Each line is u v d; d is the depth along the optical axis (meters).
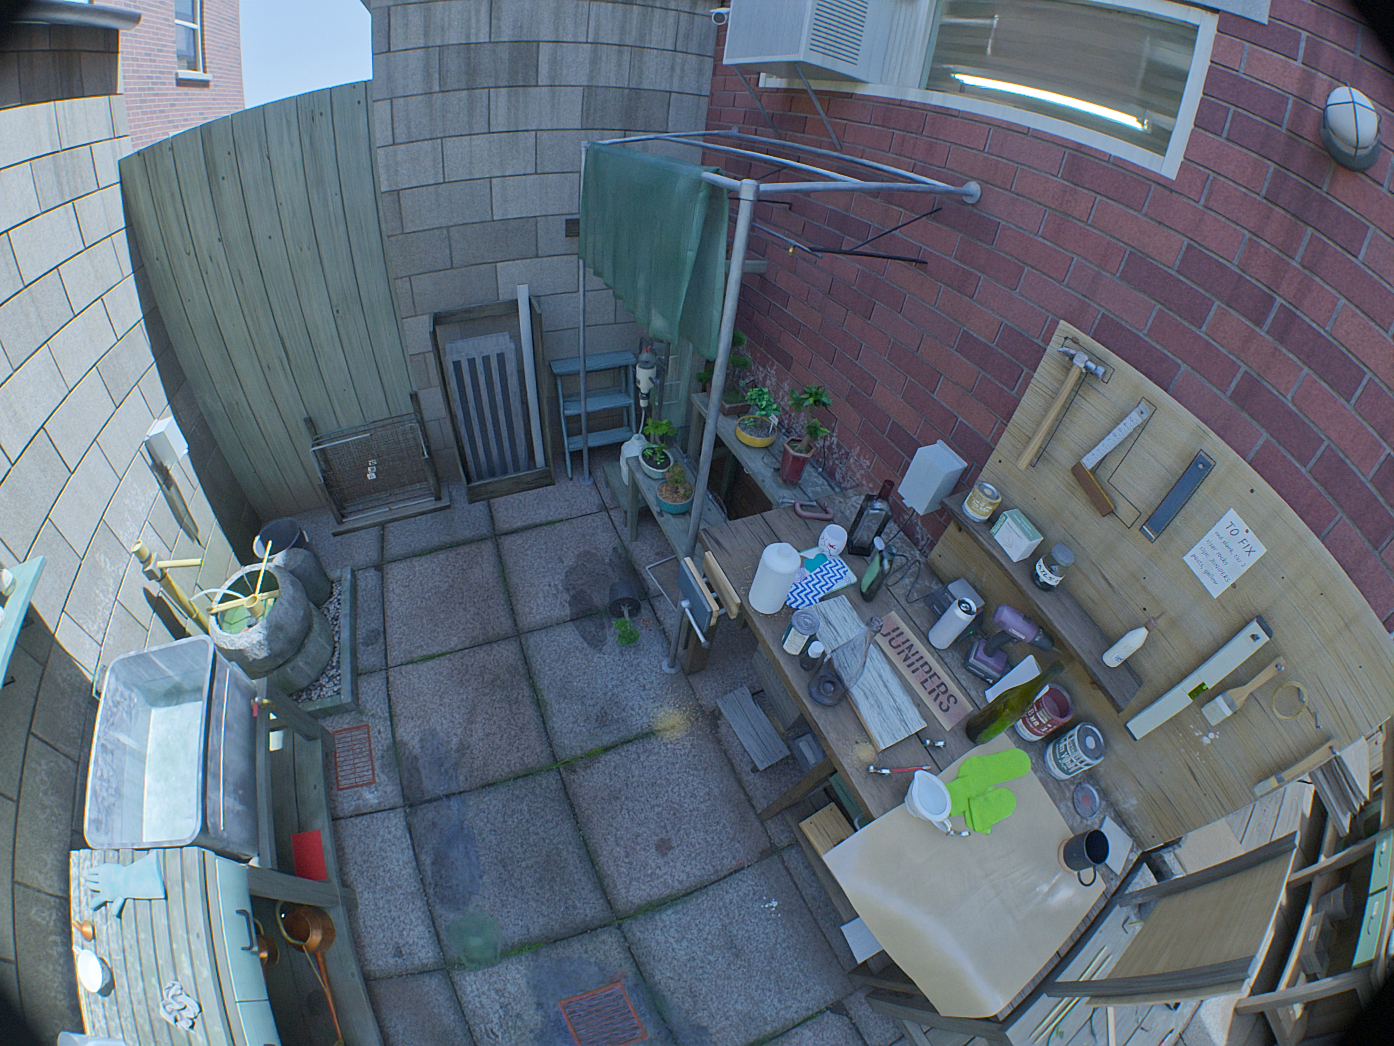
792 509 1.472
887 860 0.769
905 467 1.428
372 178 1.445
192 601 1.381
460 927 1.143
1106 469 0.799
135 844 0.497
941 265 1.098
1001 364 1.029
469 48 1.243
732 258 0.854
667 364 1.923
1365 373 0.268
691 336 1.225
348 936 0.935
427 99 1.324
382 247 1.670
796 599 1.222
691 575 1.257
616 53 1.479
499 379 2.211
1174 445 0.645
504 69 1.366
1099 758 0.800
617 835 1.468
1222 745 0.560
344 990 0.799
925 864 0.762
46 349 0.600
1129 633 0.738
